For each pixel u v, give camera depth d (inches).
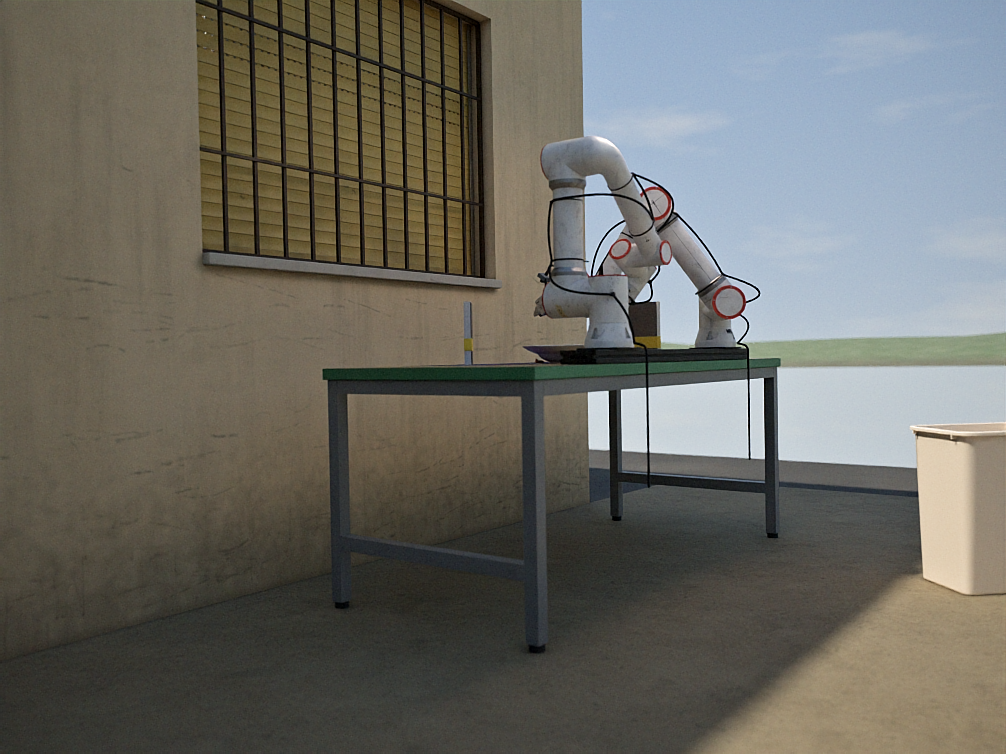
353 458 126.33
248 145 118.18
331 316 123.12
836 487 241.99
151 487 101.61
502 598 107.92
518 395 88.02
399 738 68.76
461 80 149.10
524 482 87.86
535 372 86.34
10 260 89.51
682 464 298.04
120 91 98.81
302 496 119.00
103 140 97.23
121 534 98.75
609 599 106.63
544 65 164.50
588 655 86.90
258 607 106.04
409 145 142.74
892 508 164.55
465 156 153.95
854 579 114.02
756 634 92.48
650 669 82.76
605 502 176.76
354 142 133.23
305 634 95.24
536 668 83.55
